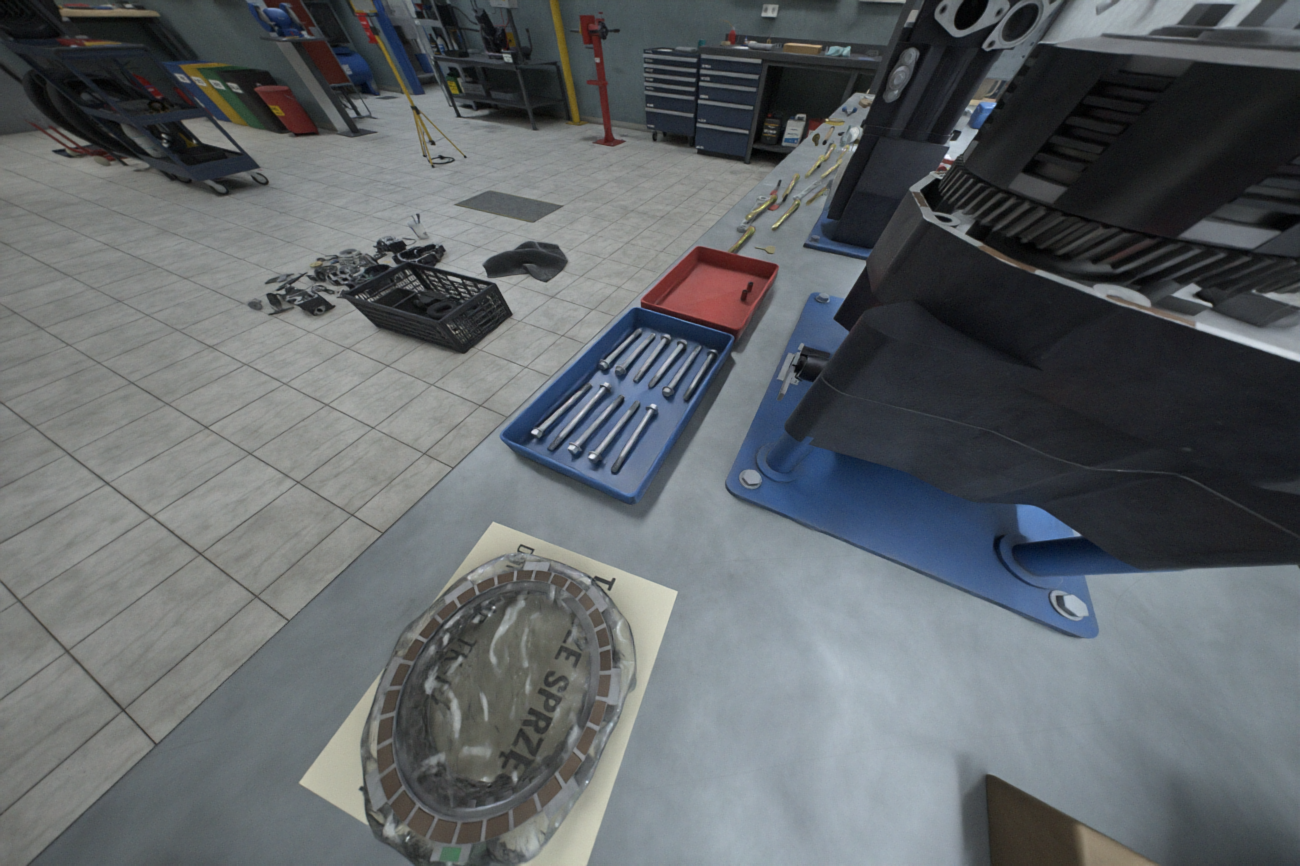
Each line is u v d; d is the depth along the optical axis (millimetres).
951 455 165
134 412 1292
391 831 134
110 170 2868
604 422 287
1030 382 117
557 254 2186
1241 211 83
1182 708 181
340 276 1922
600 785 155
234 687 173
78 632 856
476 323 1566
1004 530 233
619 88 4106
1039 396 121
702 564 219
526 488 249
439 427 1297
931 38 335
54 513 1043
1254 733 176
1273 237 82
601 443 264
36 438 1206
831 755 165
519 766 158
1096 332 98
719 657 188
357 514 1072
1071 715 178
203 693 791
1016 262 104
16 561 953
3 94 3292
